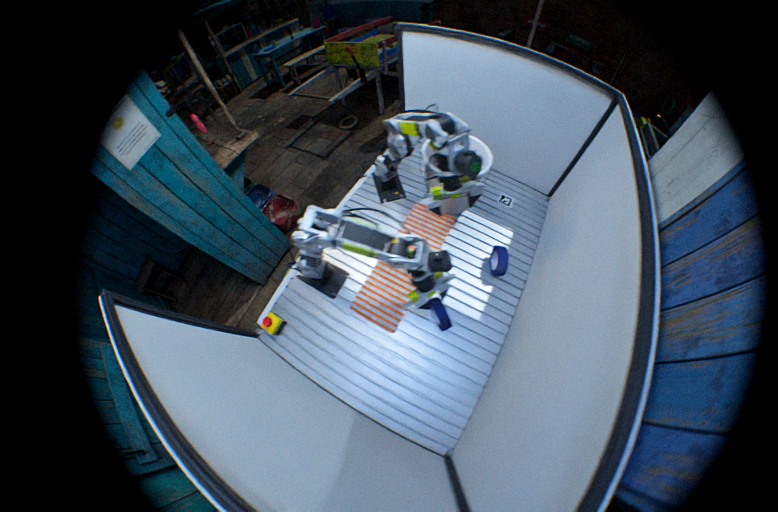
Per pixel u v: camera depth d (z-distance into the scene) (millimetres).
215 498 133
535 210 1003
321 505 232
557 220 791
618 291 311
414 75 800
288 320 812
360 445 486
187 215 832
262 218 1342
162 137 533
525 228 965
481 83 715
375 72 1871
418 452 610
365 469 391
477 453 499
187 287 1631
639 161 319
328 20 3382
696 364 212
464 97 806
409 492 373
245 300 1604
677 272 327
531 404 412
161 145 547
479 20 2623
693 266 284
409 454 568
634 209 329
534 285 757
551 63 508
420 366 765
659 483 161
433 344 792
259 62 2466
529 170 974
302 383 664
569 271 533
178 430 168
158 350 277
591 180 583
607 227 416
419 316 838
